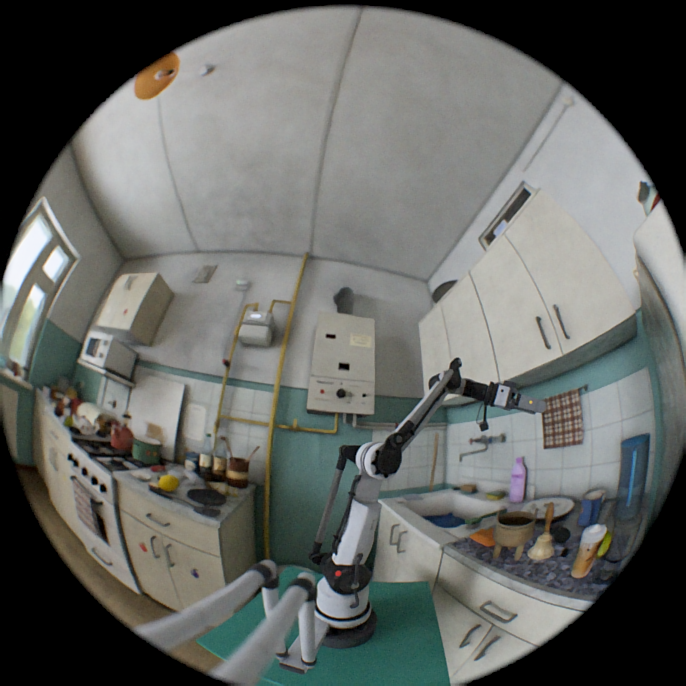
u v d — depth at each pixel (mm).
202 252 1511
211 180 864
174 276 1356
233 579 378
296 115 546
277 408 1176
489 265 725
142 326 968
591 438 316
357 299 1601
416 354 1517
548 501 372
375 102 468
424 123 549
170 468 735
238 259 1545
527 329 532
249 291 1441
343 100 466
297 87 359
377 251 1594
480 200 951
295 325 1408
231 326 1307
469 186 879
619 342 228
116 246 1049
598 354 329
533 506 403
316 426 1183
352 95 432
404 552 556
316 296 1536
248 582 77
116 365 786
